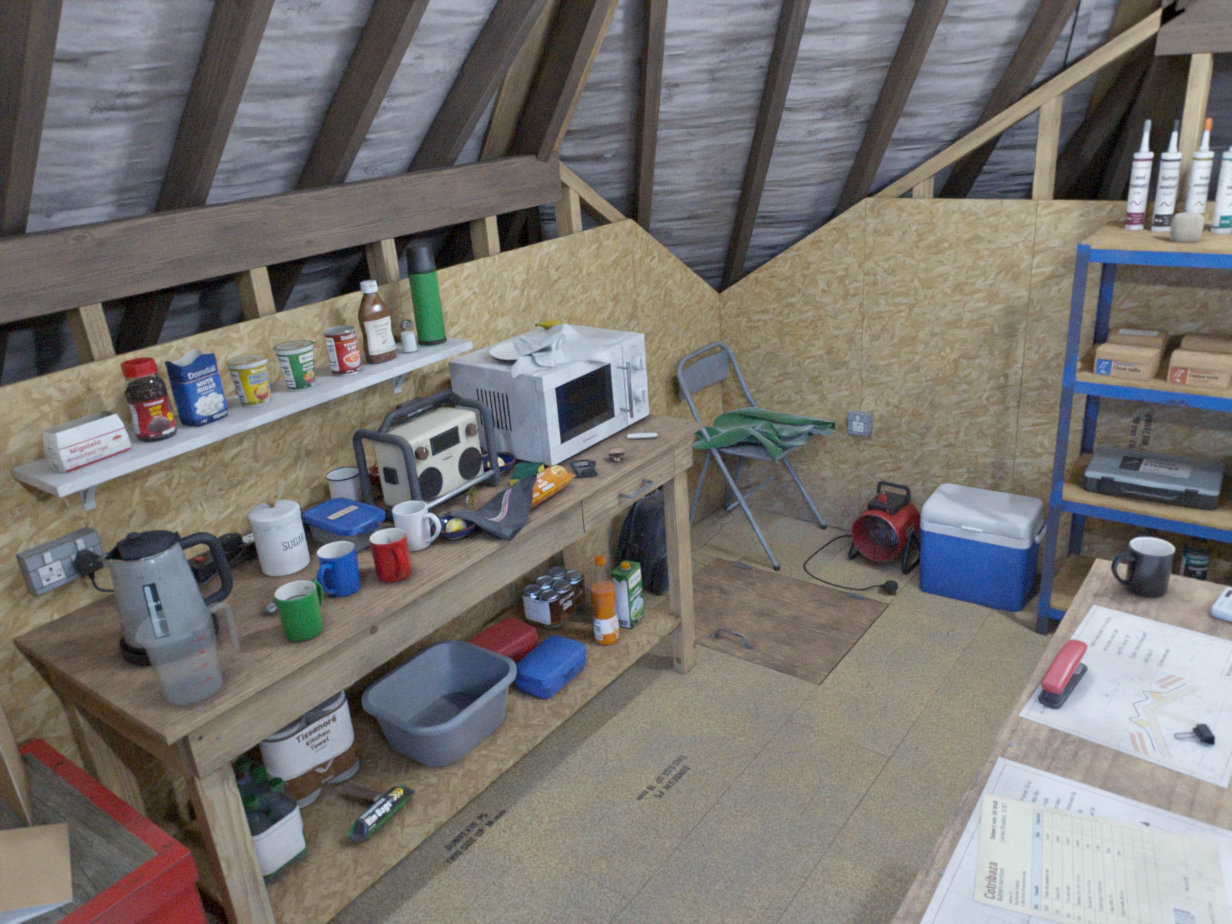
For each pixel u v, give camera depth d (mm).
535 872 2390
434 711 2664
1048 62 3100
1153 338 2886
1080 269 2724
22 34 1582
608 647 2904
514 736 2543
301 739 2299
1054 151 3071
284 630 1869
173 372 2029
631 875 2359
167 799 2324
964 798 1422
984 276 3288
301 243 2365
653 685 3077
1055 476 2971
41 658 1892
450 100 2671
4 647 1965
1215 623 1791
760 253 3950
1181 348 2852
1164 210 2760
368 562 2164
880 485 3678
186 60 1967
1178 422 3081
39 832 1676
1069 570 3321
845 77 3044
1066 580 3261
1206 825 1341
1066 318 3176
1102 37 3023
